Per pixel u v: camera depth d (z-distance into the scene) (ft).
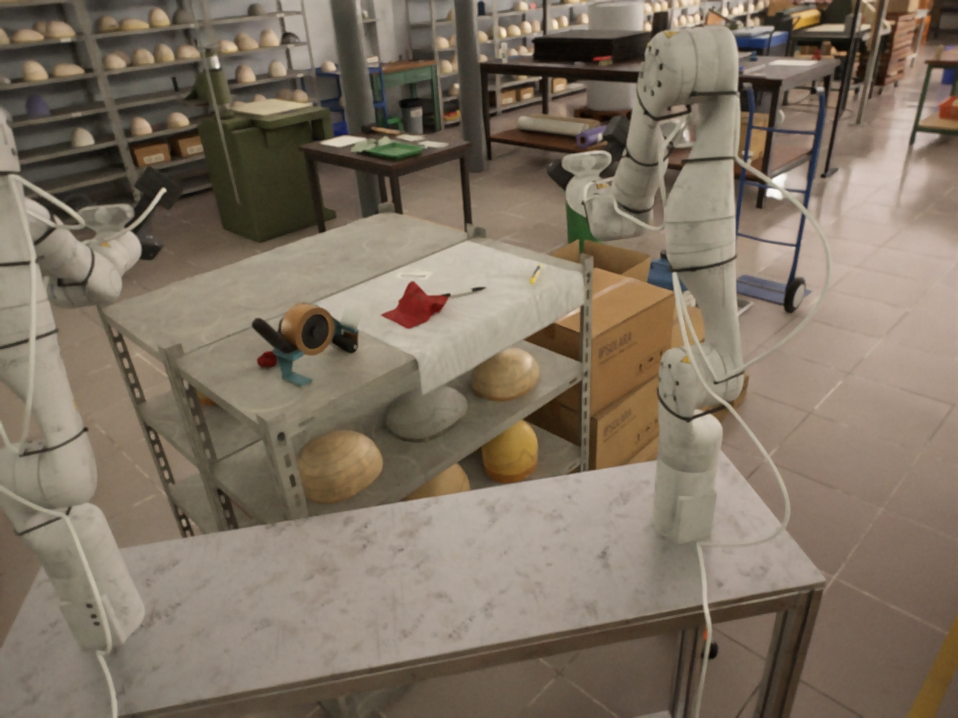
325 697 3.201
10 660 3.305
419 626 3.318
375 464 5.391
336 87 25.909
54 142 20.077
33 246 2.812
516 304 5.599
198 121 21.420
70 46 19.612
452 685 6.432
